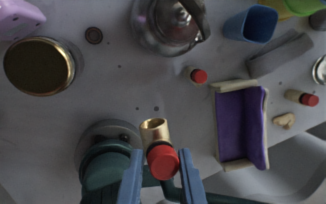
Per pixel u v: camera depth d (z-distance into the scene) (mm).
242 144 533
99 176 362
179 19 337
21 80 321
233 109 502
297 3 422
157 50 400
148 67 491
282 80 564
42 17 398
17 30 368
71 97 476
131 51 476
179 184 583
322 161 722
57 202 530
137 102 507
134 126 516
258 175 833
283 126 600
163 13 343
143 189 566
